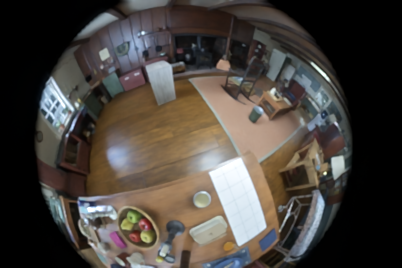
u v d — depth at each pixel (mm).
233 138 1421
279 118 1727
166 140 1403
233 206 388
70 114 727
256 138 1430
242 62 2990
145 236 251
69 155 635
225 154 1309
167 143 1381
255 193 409
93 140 1402
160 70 1133
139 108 1758
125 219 290
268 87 2559
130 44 1132
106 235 211
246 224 328
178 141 1396
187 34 1470
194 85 2107
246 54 2498
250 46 2021
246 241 267
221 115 1633
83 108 1017
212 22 1084
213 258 228
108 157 1242
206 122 1560
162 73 1198
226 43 1912
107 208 328
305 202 703
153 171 1189
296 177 905
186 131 1476
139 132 1473
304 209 625
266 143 1387
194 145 1370
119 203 365
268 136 1457
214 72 2630
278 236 220
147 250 237
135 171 1173
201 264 204
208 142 1393
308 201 677
